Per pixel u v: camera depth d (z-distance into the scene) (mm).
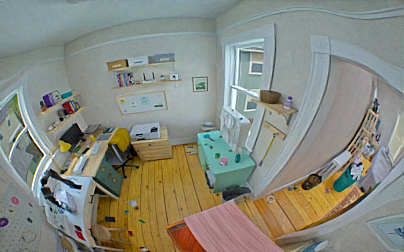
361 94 701
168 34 1441
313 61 487
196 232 492
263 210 1275
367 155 1426
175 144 2704
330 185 1344
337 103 633
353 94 642
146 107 2079
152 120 2264
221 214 605
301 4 225
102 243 539
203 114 2411
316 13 206
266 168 1163
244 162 1346
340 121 806
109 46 1343
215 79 2037
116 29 1196
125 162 2079
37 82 718
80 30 802
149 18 1190
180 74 1875
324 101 538
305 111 655
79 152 1351
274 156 1034
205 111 2380
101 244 498
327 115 634
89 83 1592
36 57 436
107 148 1614
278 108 749
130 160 2258
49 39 400
